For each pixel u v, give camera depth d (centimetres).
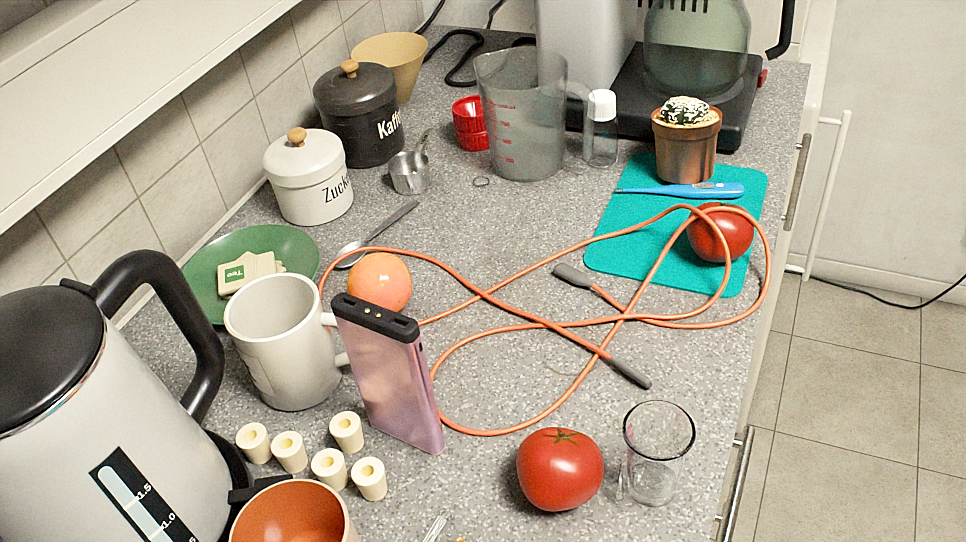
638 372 62.2
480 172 88.1
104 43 60.3
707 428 59.0
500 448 59.7
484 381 65.0
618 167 86.0
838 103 162.5
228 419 64.7
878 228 178.6
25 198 56.5
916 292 184.8
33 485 40.9
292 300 65.6
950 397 162.3
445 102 101.0
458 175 88.1
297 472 59.9
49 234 65.1
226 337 72.2
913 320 179.9
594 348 65.2
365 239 79.6
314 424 63.4
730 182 79.4
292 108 93.7
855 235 182.6
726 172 82.7
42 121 56.6
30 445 39.6
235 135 85.1
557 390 63.4
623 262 73.7
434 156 91.6
